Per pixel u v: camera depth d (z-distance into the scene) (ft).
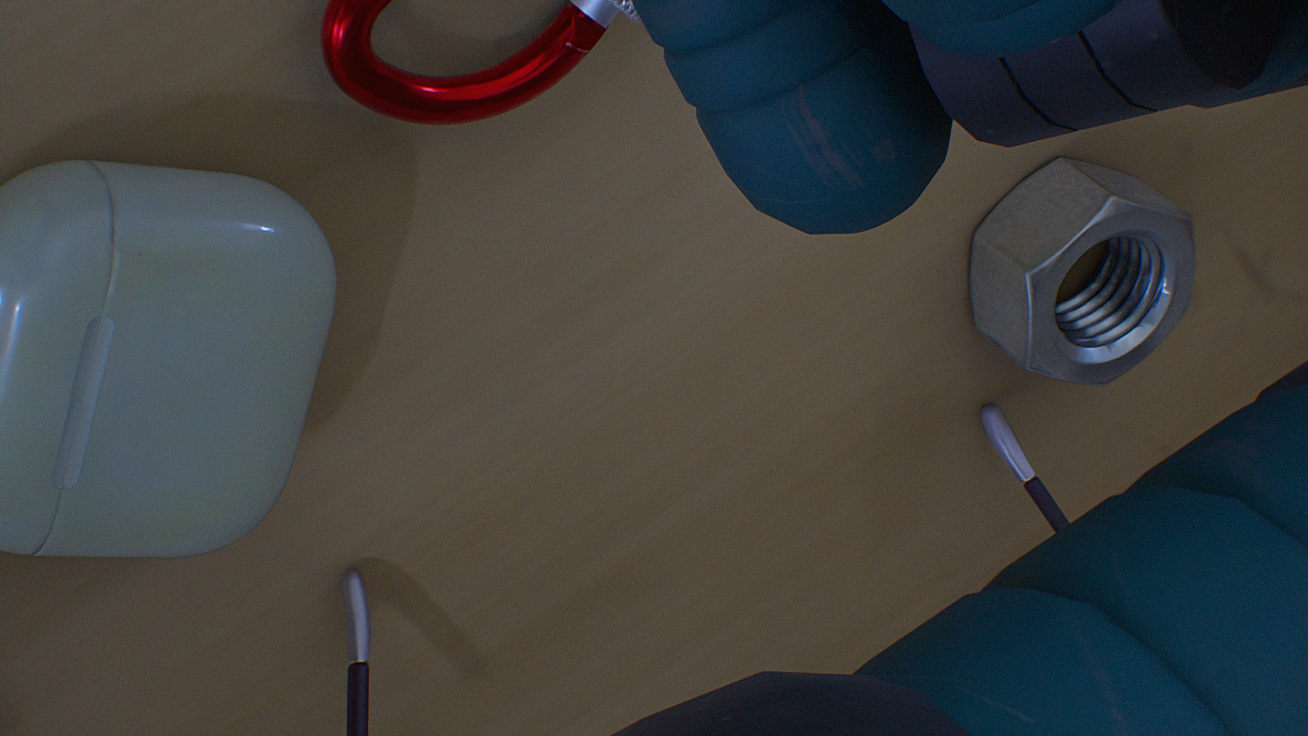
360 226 1.102
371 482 1.170
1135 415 1.375
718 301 1.210
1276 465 0.291
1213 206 1.326
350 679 1.170
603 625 1.276
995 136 0.510
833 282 1.236
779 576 1.314
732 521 1.281
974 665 0.274
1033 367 1.247
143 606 1.147
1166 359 1.365
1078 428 1.360
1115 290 1.288
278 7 1.036
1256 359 1.396
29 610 1.121
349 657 1.173
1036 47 0.479
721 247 1.195
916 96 0.528
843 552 1.326
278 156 1.068
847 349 1.260
